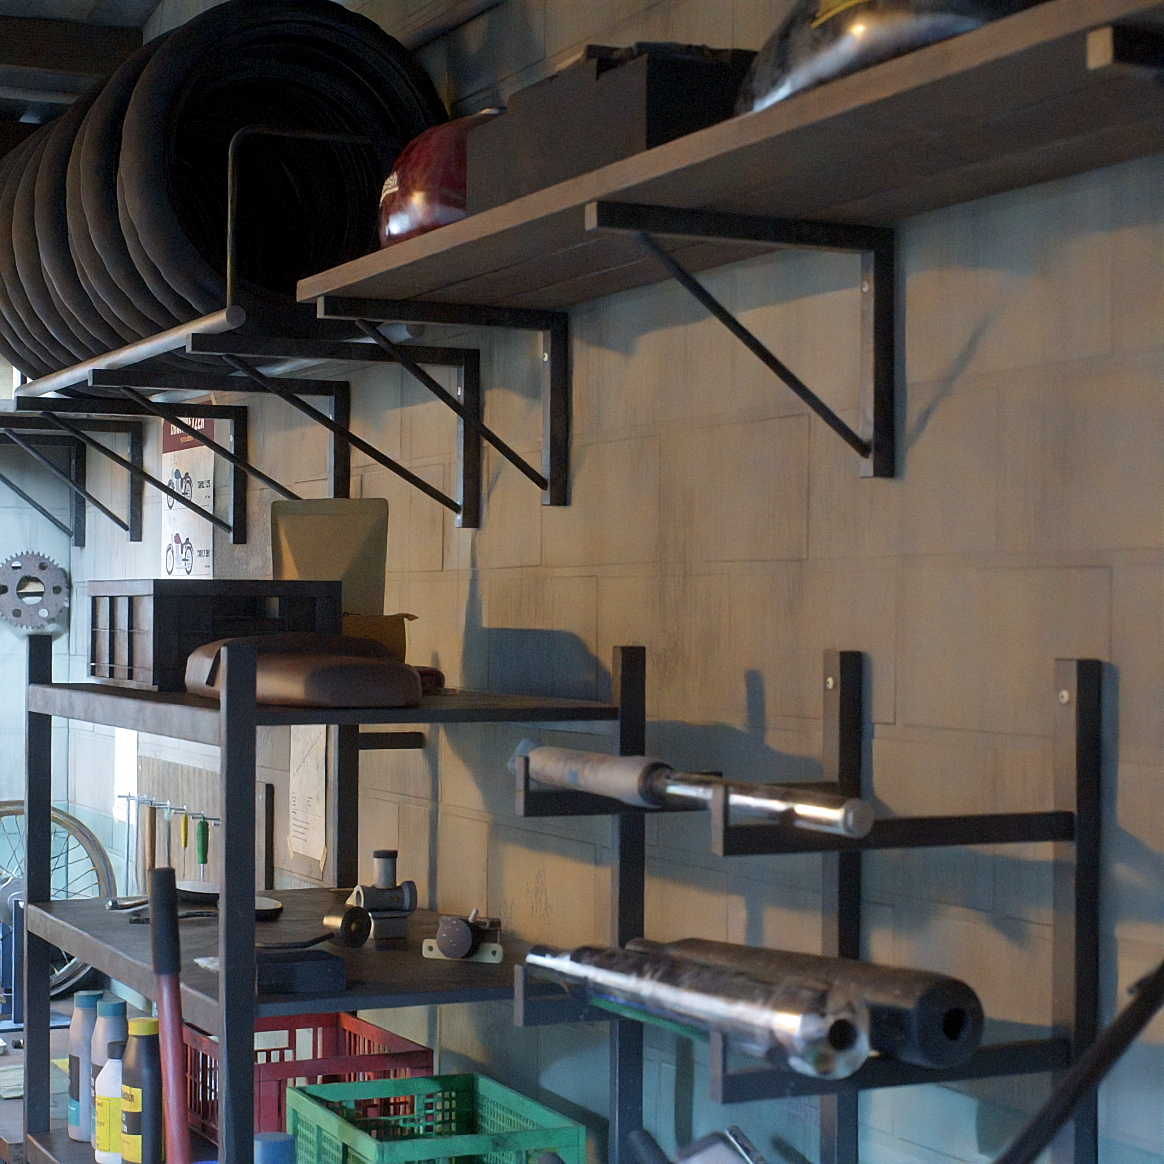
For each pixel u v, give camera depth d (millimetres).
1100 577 2448
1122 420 2418
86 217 3921
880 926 2816
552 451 3601
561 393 3608
